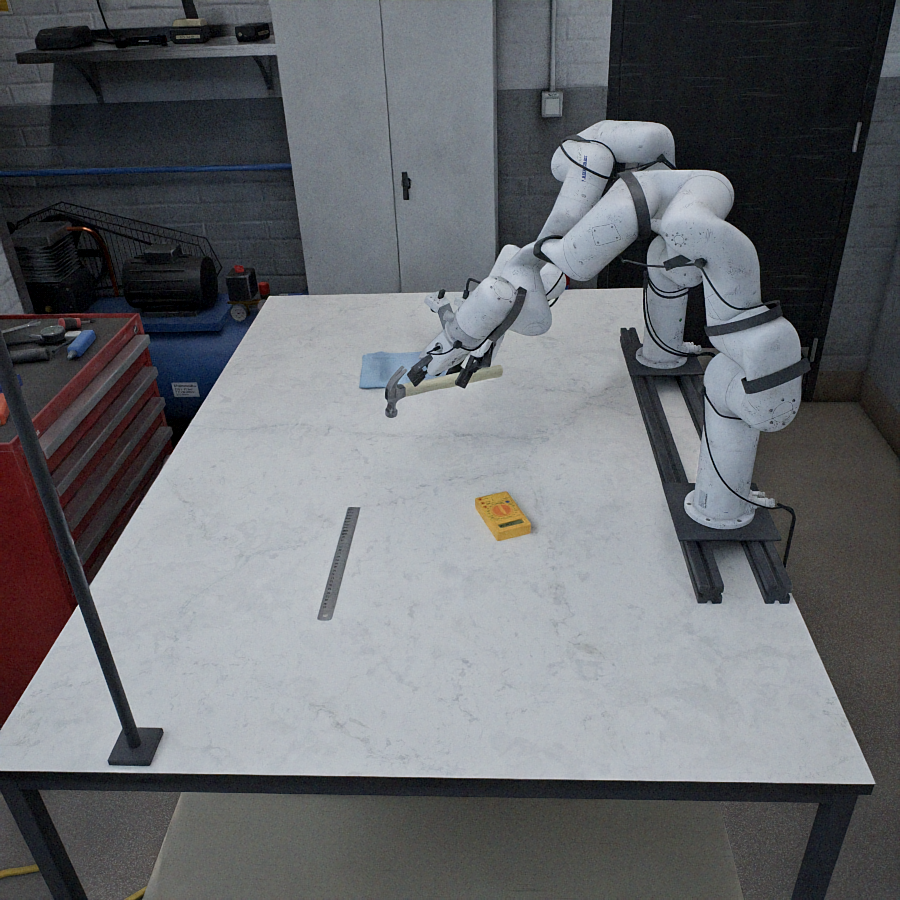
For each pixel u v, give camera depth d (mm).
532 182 3267
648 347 2094
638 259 3399
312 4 2580
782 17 2919
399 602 1466
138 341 2206
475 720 1240
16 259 2504
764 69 3008
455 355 1602
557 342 2351
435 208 2880
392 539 1619
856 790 1131
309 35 2626
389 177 2836
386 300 2674
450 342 1576
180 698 1300
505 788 1165
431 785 1170
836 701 1243
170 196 3394
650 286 2007
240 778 1183
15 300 2502
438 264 2983
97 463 2037
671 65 3022
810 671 1294
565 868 1665
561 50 3019
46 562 1847
